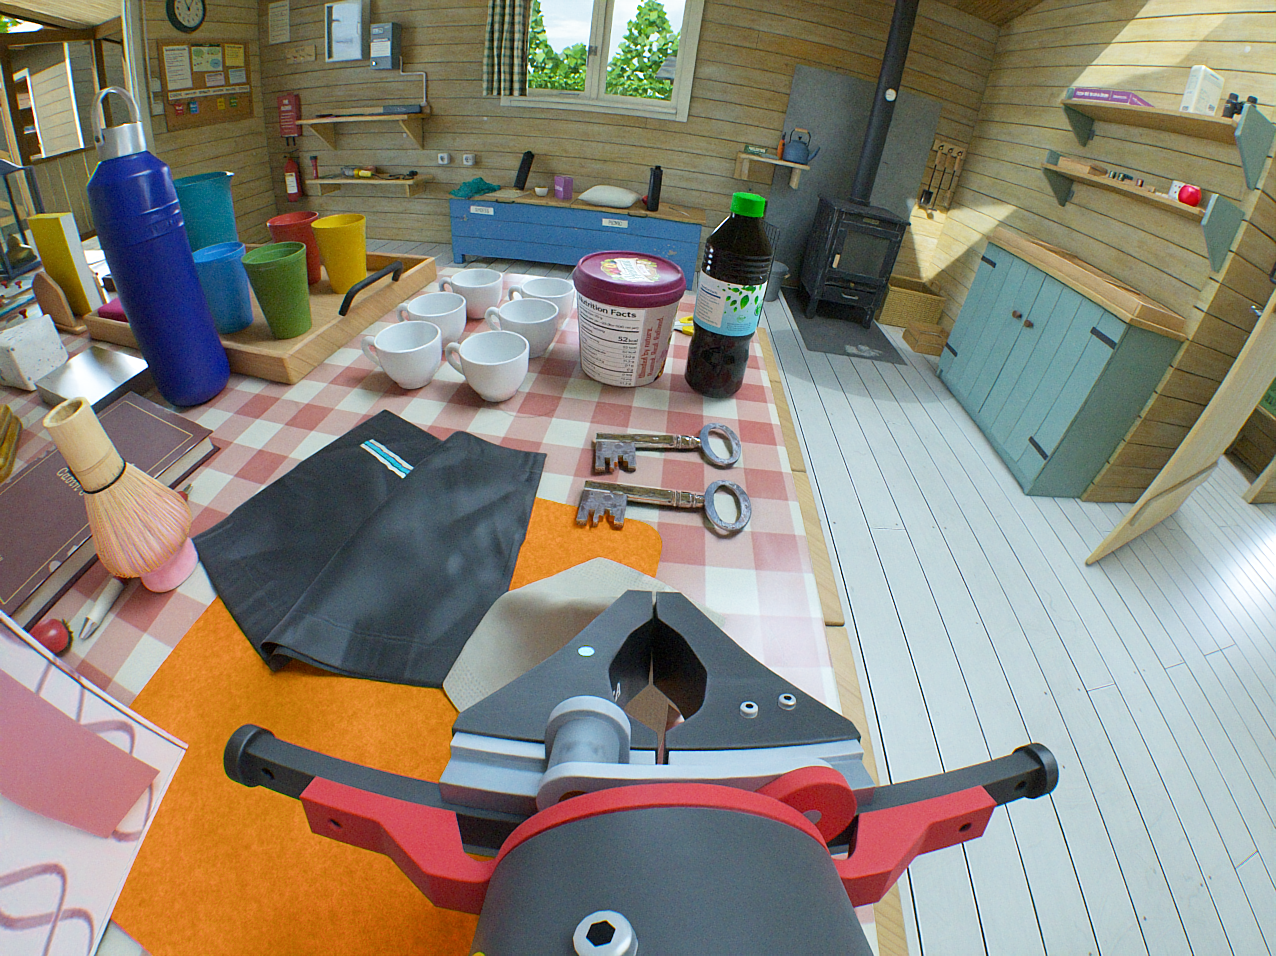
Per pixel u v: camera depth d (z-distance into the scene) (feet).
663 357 1.555
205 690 0.489
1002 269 5.937
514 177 9.139
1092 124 5.082
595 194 8.207
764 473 1.265
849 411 6.211
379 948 0.295
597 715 0.232
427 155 8.791
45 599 0.436
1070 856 1.744
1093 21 4.684
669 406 1.473
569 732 0.219
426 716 0.597
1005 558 4.172
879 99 7.213
